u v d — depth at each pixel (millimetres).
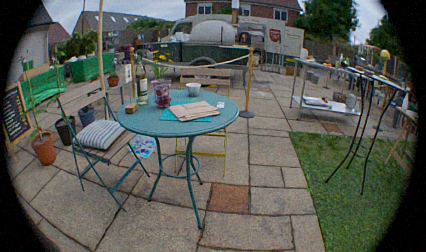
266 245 950
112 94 3716
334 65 2408
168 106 946
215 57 4153
